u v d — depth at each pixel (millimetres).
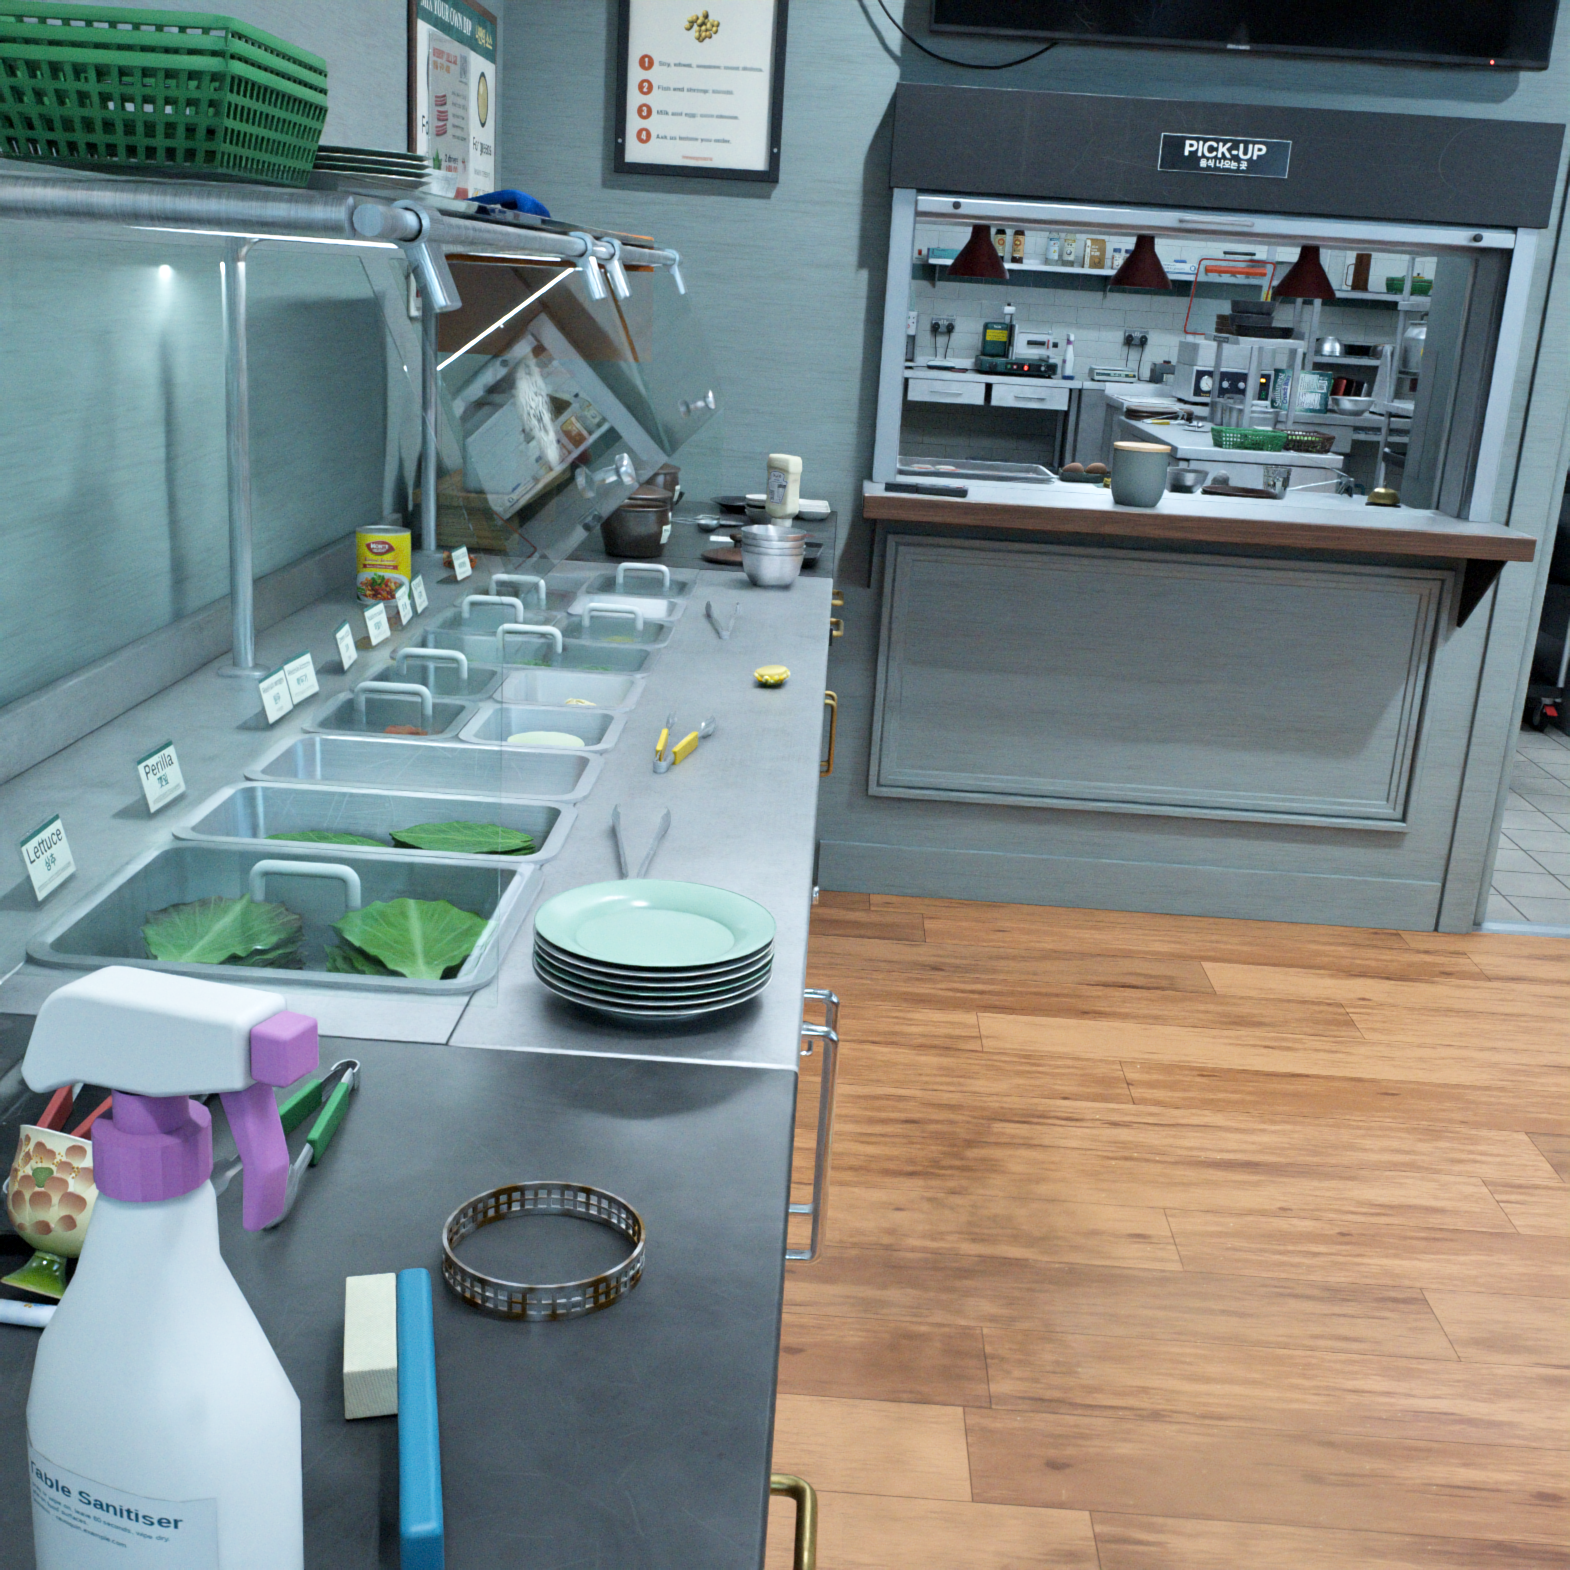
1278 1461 2139
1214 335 7125
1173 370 10624
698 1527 690
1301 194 3525
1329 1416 2232
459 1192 926
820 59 3553
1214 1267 2561
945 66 3549
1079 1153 2876
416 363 3030
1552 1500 2100
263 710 1861
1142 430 6813
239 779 1616
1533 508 3746
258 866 1290
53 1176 787
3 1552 654
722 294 3688
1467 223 3532
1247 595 3829
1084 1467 2105
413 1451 681
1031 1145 2893
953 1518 2003
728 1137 1004
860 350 3711
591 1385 774
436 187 1804
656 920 1222
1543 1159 2958
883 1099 3023
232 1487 537
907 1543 1959
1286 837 3981
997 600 3850
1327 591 3821
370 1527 679
